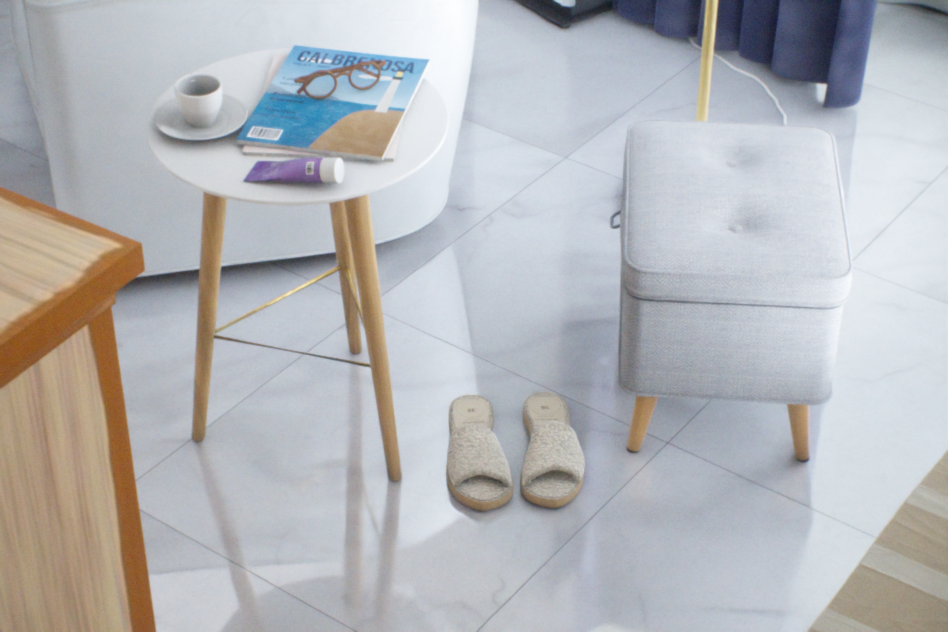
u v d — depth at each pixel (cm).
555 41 404.3
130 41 293.3
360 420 302.4
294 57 280.6
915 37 406.2
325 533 281.2
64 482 174.0
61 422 170.6
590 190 357.1
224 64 281.5
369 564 276.0
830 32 379.1
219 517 284.0
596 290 331.1
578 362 314.6
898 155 367.5
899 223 348.4
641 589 272.0
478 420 299.1
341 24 300.1
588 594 271.2
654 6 404.2
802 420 290.6
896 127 376.0
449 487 288.8
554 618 267.3
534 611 268.4
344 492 288.5
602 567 275.6
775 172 291.1
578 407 305.1
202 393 292.0
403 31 305.4
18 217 171.2
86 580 182.3
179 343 318.5
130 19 291.0
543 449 288.6
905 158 366.6
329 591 271.5
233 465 293.5
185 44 295.9
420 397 307.1
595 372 312.5
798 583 273.1
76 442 173.5
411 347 317.8
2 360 156.8
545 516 284.3
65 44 290.8
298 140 261.7
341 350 317.1
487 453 288.2
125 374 311.7
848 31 367.2
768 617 267.6
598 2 413.3
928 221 348.9
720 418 303.0
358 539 280.2
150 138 264.4
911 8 416.6
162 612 268.1
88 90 296.8
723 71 394.0
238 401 306.1
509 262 337.9
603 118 378.5
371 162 259.5
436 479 291.0
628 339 281.9
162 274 334.7
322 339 319.5
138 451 296.1
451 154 336.0
